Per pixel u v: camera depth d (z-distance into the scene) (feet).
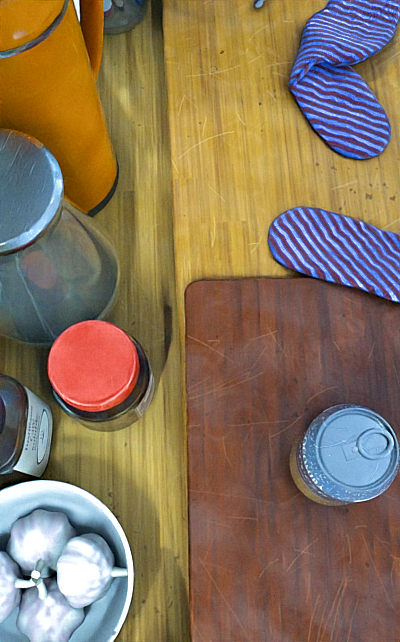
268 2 2.349
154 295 2.124
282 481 1.848
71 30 1.531
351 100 2.196
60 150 1.809
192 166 2.171
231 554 1.796
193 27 2.323
